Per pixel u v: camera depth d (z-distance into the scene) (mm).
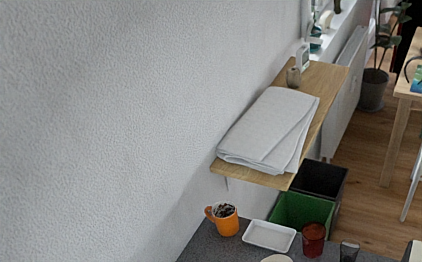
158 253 1038
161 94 865
